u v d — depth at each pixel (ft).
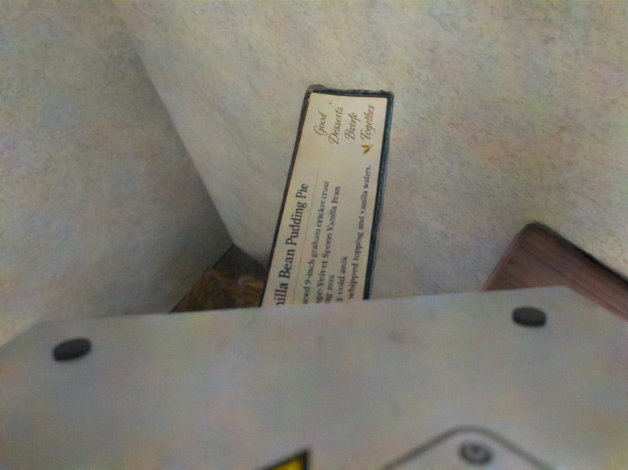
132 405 0.201
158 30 1.545
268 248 3.147
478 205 1.119
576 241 0.982
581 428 0.169
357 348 0.244
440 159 1.076
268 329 0.275
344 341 0.253
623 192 0.798
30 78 1.534
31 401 0.209
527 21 0.670
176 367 0.233
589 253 0.984
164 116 2.207
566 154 0.816
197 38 1.404
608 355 0.221
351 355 0.236
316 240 0.457
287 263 0.445
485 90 0.824
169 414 0.193
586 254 0.993
